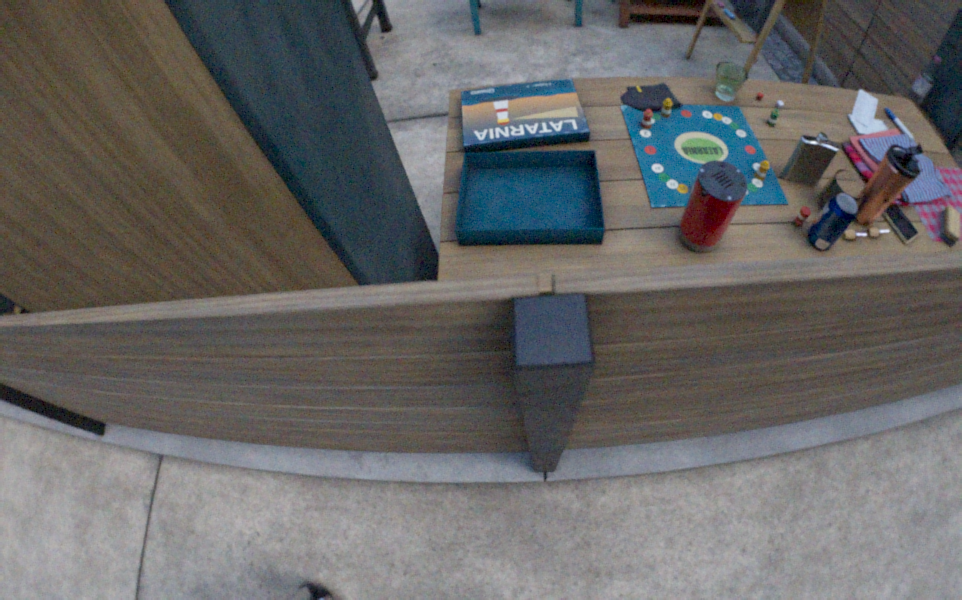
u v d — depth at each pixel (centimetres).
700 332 41.0
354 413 74.9
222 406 77.9
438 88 231.7
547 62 231.2
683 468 115.6
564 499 126.5
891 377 69.6
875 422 107.0
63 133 37.1
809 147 69.3
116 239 58.3
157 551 129.8
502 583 116.4
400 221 91.8
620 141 89.3
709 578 106.2
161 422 113.5
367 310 36.4
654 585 108.7
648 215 79.2
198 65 33.4
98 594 120.1
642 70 218.6
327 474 129.4
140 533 133.8
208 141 42.4
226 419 92.3
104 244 59.4
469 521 127.2
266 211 54.5
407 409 70.4
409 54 255.9
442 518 128.7
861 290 32.7
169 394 73.1
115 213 52.3
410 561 123.0
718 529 113.0
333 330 40.5
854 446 114.2
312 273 69.4
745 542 109.1
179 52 31.7
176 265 66.4
